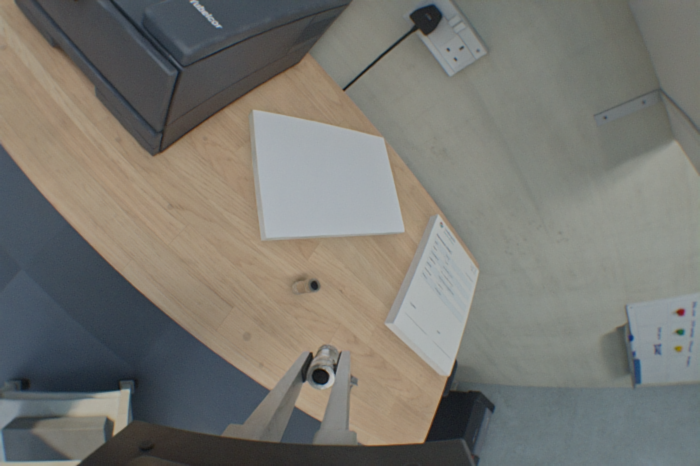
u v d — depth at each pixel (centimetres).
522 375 126.0
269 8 27.6
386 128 71.3
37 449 40.0
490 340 117.0
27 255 68.4
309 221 45.9
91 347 75.5
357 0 50.9
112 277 84.7
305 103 53.6
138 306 87.9
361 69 62.5
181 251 35.2
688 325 57.8
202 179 38.8
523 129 54.4
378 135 64.5
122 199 31.8
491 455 117.4
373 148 59.4
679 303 56.0
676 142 37.1
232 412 97.7
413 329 53.9
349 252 51.7
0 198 64.8
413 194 67.1
